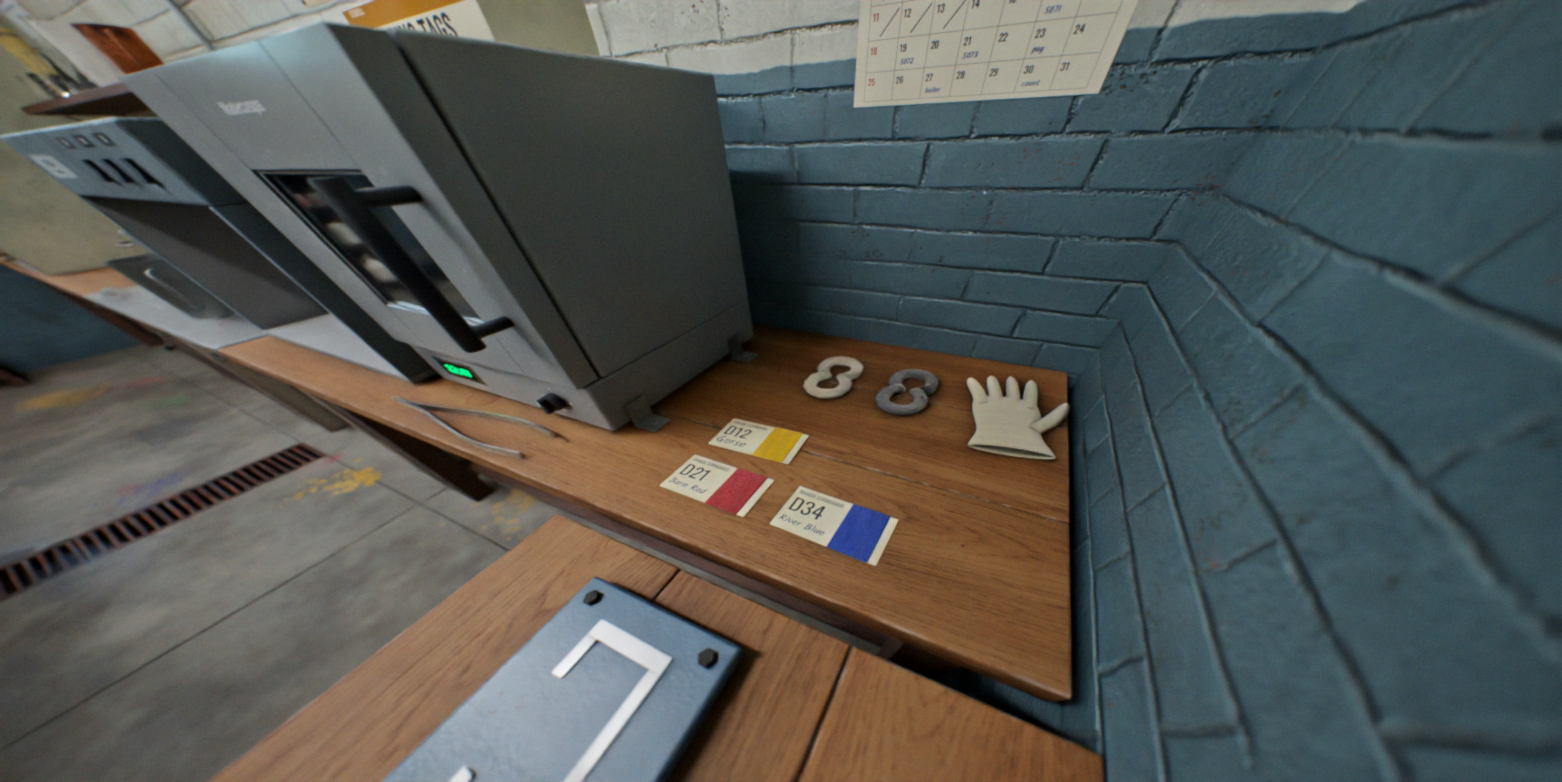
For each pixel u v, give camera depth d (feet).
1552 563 0.423
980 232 2.048
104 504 5.149
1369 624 0.555
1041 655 1.128
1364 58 1.031
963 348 2.595
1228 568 0.820
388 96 0.939
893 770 0.935
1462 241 0.633
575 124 1.312
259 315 3.106
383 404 2.339
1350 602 0.588
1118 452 1.507
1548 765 0.379
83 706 3.254
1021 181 1.823
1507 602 0.443
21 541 4.687
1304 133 1.156
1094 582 1.307
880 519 1.526
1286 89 1.346
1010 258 2.082
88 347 8.949
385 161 1.081
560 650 1.099
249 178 1.477
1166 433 1.240
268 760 0.985
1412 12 0.931
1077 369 2.386
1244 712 0.674
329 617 3.815
